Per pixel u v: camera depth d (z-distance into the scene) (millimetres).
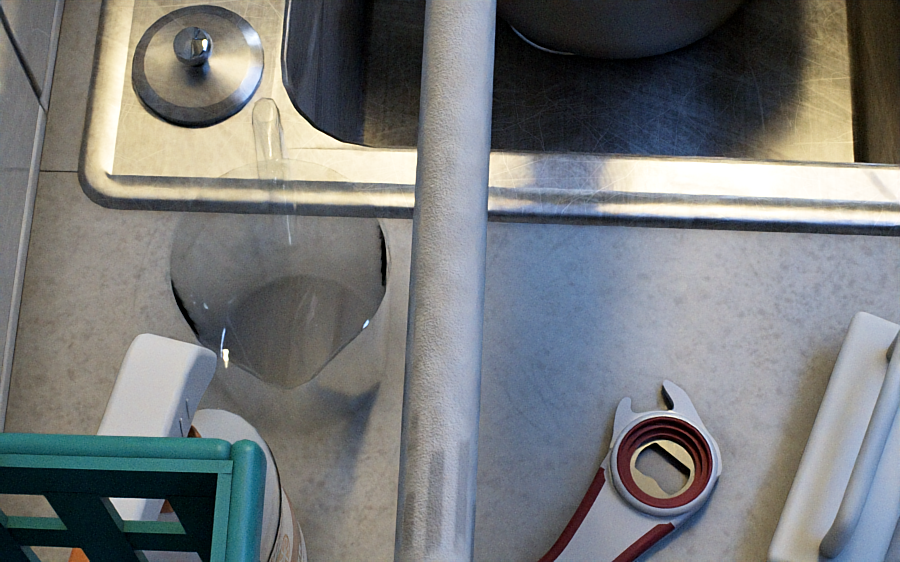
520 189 908
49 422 870
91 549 441
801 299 888
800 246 898
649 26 1189
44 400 874
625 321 885
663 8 1165
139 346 603
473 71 253
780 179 909
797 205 902
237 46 933
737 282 891
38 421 870
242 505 392
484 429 866
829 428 828
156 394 594
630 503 837
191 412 614
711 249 898
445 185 246
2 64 845
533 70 1241
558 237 901
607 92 1234
